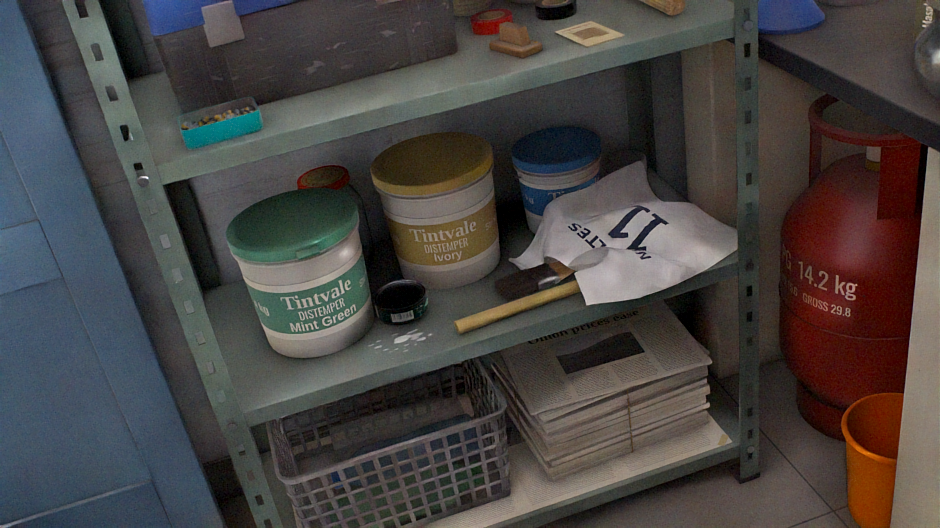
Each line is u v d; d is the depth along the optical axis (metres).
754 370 1.668
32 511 1.688
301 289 1.430
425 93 1.272
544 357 1.784
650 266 1.530
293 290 1.429
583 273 1.510
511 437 1.858
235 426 1.407
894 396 1.651
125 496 1.721
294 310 1.450
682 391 1.747
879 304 1.621
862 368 1.698
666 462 1.739
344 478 1.583
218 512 1.797
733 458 1.761
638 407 1.726
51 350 1.560
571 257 1.587
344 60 1.333
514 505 1.707
